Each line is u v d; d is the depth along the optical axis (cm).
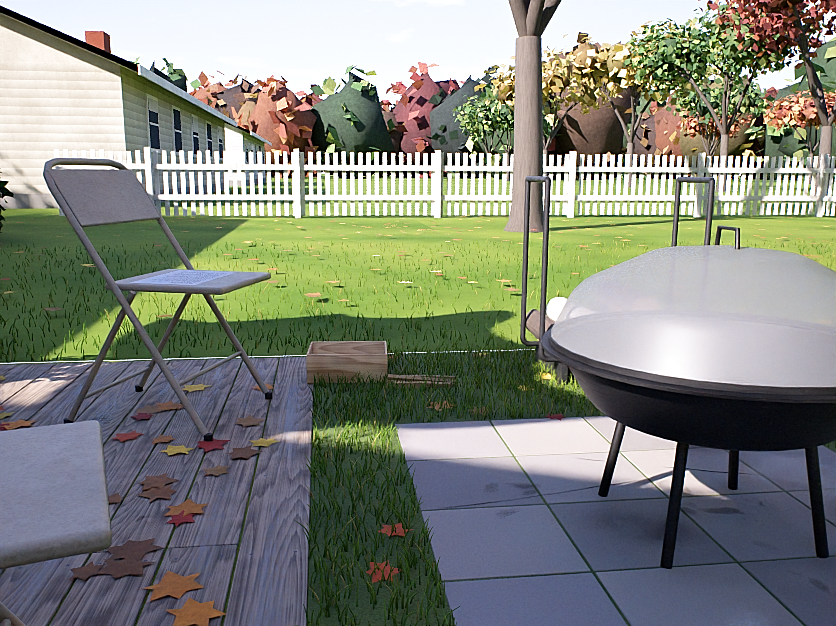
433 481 188.6
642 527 164.7
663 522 167.1
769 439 133.4
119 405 249.3
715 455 207.0
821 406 127.4
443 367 293.5
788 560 150.9
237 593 138.7
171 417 238.1
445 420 235.5
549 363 288.8
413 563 148.1
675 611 133.1
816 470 150.0
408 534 161.3
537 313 296.8
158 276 233.1
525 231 292.1
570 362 145.3
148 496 179.1
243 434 222.6
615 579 143.4
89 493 76.2
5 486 77.8
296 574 145.4
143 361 307.0
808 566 148.6
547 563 149.2
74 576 143.3
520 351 316.1
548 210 264.9
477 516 169.4
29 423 230.0
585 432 224.8
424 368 285.8
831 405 127.7
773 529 164.0
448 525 165.0
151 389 267.9
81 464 83.8
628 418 145.7
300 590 139.8
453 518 168.3
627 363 135.4
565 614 132.0
